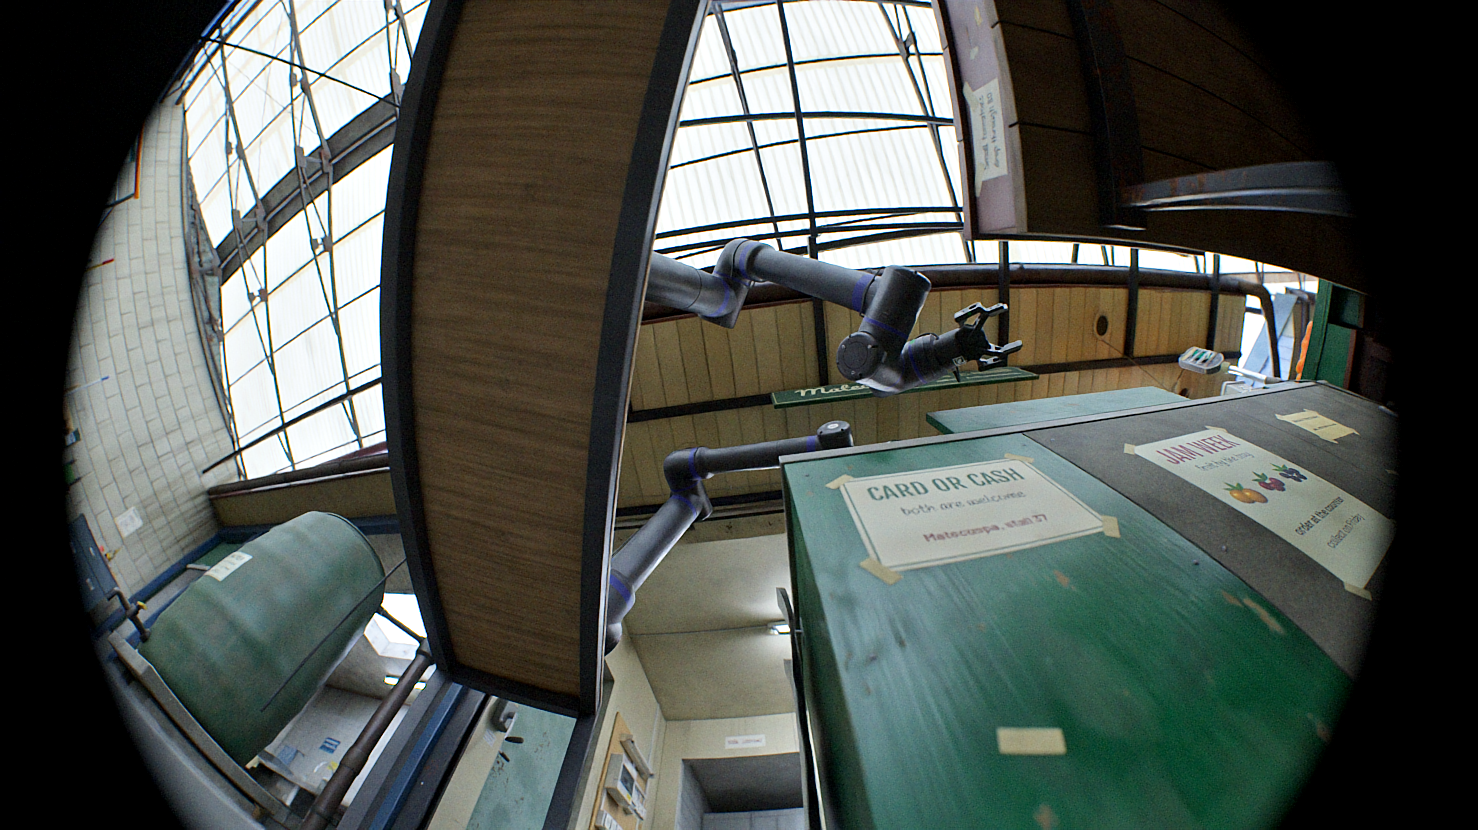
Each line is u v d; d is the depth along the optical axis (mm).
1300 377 683
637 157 408
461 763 1063
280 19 1398
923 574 369
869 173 2334
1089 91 308
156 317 1869
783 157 2355
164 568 1881
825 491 555
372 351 2723
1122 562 311
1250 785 90
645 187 421
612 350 492
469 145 420
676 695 3276
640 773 2540
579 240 475
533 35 367
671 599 2840
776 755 3025
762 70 2234
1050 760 178
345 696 3533
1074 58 299
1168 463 443
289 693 727
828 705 413
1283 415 472
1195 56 249
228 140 1796
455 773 1018
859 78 2210
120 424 1500
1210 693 161
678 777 2888
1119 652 228
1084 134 342
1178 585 259
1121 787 142
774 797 4341
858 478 575
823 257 2444
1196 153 317
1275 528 255
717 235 2471
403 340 498
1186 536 308
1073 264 1880
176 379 2209
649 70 395
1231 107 267
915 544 414
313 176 2403
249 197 2352
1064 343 1957
